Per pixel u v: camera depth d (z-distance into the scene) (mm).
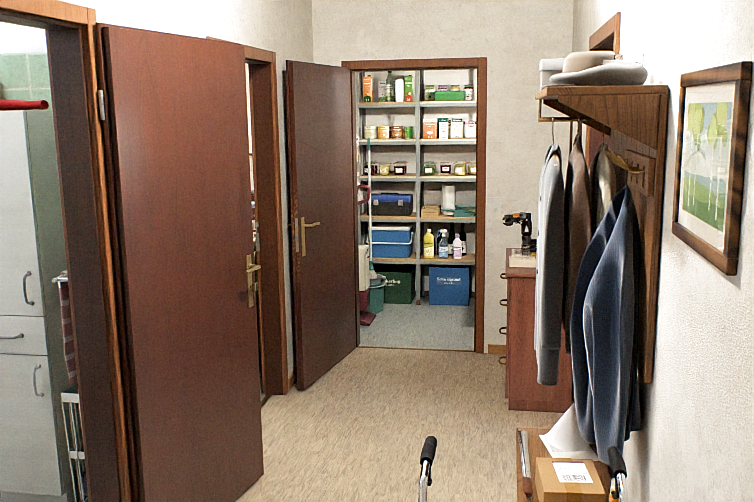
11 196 3084
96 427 2684
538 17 4946
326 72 4800
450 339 5765
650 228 1967
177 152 2842
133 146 2599
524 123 5086
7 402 3271
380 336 5867
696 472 1546
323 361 4986
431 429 4146
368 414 4363
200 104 2970
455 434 4078
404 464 3741
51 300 3213
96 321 2605
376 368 5140
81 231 2551
